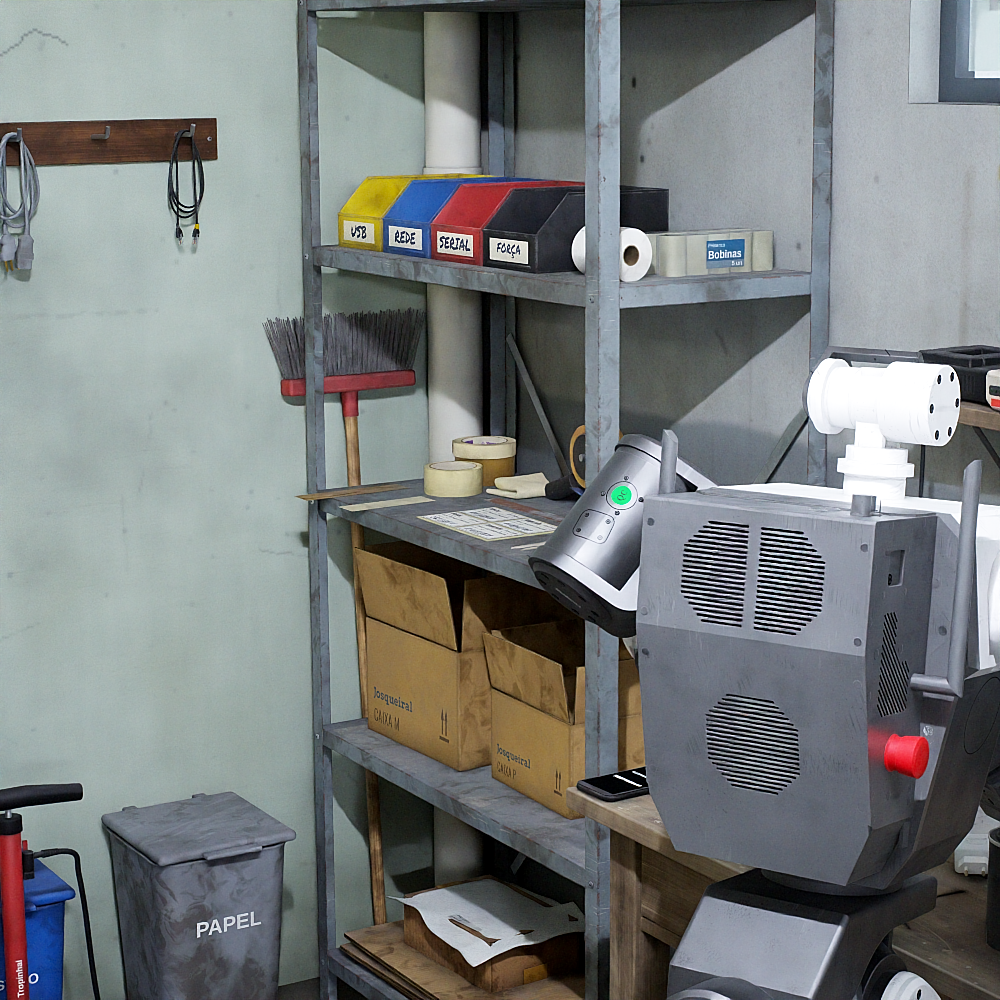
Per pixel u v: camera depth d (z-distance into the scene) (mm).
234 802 3985
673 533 1761
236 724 4084
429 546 3574
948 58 3116
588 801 2767
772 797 1758
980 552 1759
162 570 3962
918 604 1747
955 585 1728
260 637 4082
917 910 1896
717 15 3462
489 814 3515
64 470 3839
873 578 1673
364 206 3840
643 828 2668
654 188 3430
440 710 3757
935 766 1768
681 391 3645
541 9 3779
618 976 2823
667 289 3146
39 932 3613
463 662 3698
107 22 3754
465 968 3824
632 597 1929
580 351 3887
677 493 1812
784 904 1811
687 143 3562
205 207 3897
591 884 3252
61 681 3896
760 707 1740
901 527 1706
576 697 3446
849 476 1882
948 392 1860
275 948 3875
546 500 3814
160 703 4000
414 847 4323
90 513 3876
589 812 2767
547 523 3618
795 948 1778
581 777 3480
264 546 4058
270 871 3832
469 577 4042
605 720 3201
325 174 4005
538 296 3224
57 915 3628
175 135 3830
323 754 3976
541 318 3983
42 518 3832
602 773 3213
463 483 3843
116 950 4030
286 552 4082
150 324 3878
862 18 3179
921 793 1775
